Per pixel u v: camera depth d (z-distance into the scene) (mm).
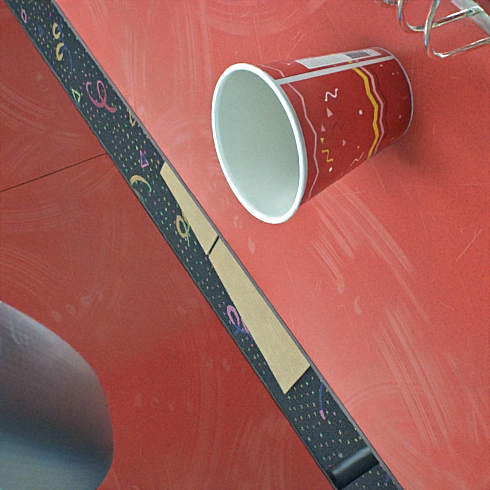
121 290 1211
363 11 587
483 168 544
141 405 1116
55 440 117
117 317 1184
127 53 871
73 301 1183
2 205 1249
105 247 1247
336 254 693
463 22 522
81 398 125
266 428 1137
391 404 694
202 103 786
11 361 114
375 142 559
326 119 521
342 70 545
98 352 1147
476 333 593
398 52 572
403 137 592
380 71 560
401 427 692
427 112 568
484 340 589
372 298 673
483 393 605
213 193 818
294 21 648
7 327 117
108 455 129
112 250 1247
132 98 891
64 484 122
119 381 1129
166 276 1242
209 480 1078
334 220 681
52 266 1208
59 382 121
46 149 1329
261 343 2312
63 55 2794
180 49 788
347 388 737
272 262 772
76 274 1210
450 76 543
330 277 708
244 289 2301
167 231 2578
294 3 642
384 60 569
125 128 2596
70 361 127
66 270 1210
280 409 1159
